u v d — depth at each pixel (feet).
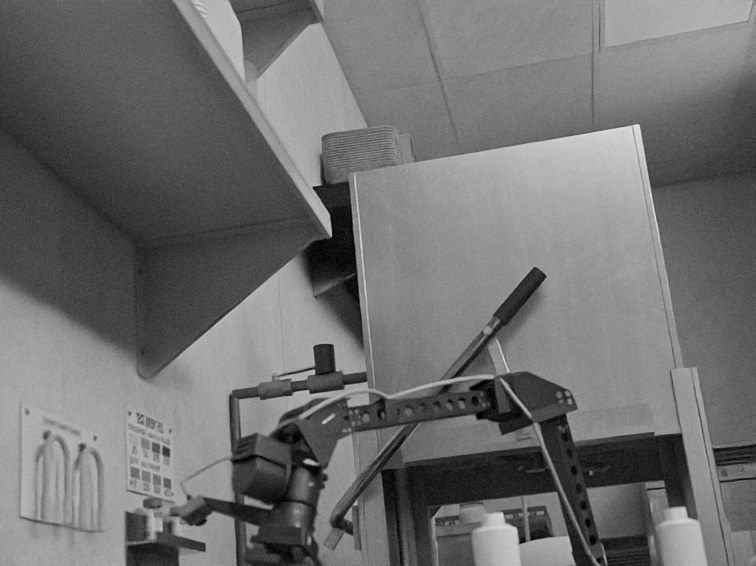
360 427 4.998
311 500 4.665
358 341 12.733
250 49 6.947
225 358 7.558
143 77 4.528
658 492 15.852
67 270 5.273
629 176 7.042
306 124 11.567
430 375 6.909
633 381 6.665
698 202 18.999
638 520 17.683
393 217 7.264
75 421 5.130
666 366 6.655
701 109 16.552
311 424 4.724
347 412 4.916
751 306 18.325
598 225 6.987
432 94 15.307
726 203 18.903
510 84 15.254
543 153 7.196
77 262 5.406
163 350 6.074
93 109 4.740
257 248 6.146
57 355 5.045
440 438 6.746
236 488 4.608
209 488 6.844
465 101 15.592
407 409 6.874
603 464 8.158
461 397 5.453
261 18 6.997
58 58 4.341
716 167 18.668
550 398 5.724
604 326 6.794
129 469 5.642
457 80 14.991
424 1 13.130
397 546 7.711
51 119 4.791
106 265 5.754
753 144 17.921
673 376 6.607
